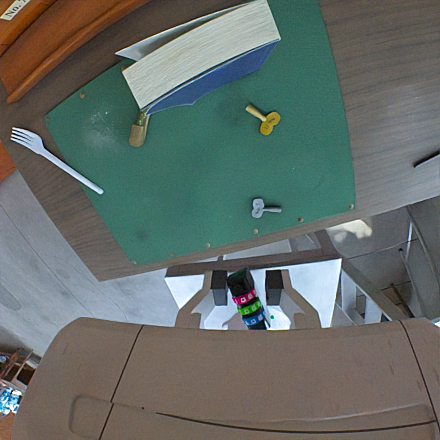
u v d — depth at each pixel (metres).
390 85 0.260
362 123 0.295
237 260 0.479
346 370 0.074
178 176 0.368
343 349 0.081
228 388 0.075
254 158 0.341
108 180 0.384
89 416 0.068
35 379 0.073
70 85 0.302
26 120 0.335
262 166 0.346
